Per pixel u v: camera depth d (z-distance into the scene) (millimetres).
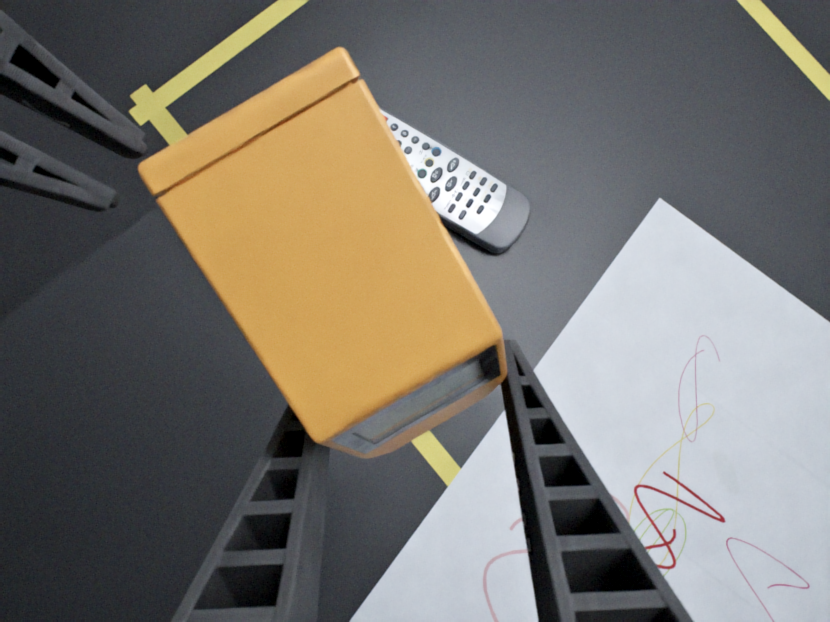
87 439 485
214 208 98
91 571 472
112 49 529
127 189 513
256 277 101
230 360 497
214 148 97
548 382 503
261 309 102
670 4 553
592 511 114
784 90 546
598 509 113
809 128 542
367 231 101
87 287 501
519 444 126
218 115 524
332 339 104
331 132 98
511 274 515
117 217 509
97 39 529
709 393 506
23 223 506
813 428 506
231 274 100
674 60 546
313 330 103
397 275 103
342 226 101
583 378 504
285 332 103
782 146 539
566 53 543
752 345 513
